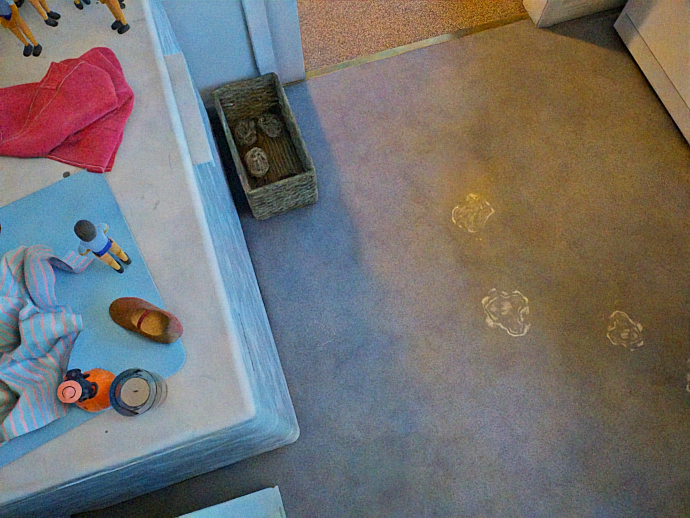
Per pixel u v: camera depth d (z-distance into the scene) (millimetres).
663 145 1880
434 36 2053
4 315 712
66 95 899
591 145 1882
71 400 678
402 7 2104
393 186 1831
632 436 1546
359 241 1762
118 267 809
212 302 811
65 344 774
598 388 1593
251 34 1632
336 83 1981
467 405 1579
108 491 1059
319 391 1596
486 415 1569
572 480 1506
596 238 1760
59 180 885
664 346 1635
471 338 1648
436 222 1784
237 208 1807
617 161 1859
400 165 1859
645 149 1875
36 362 757
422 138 1897
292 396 1591
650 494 1493
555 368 1615
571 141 1888
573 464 1521
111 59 955
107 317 800
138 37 987
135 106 935
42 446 741
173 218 860
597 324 1660
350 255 1745
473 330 1657
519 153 1873
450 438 1547
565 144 1884
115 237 845
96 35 990
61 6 1014
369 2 2114
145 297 810
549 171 1847
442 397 1587
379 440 1547
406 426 1560
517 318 1669
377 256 1743
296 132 1681
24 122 912
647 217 1785
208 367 777
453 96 1957
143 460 796
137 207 867
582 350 1633
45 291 771
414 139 1895
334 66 2005
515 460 1526
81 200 868
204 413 755
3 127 911
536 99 1950
